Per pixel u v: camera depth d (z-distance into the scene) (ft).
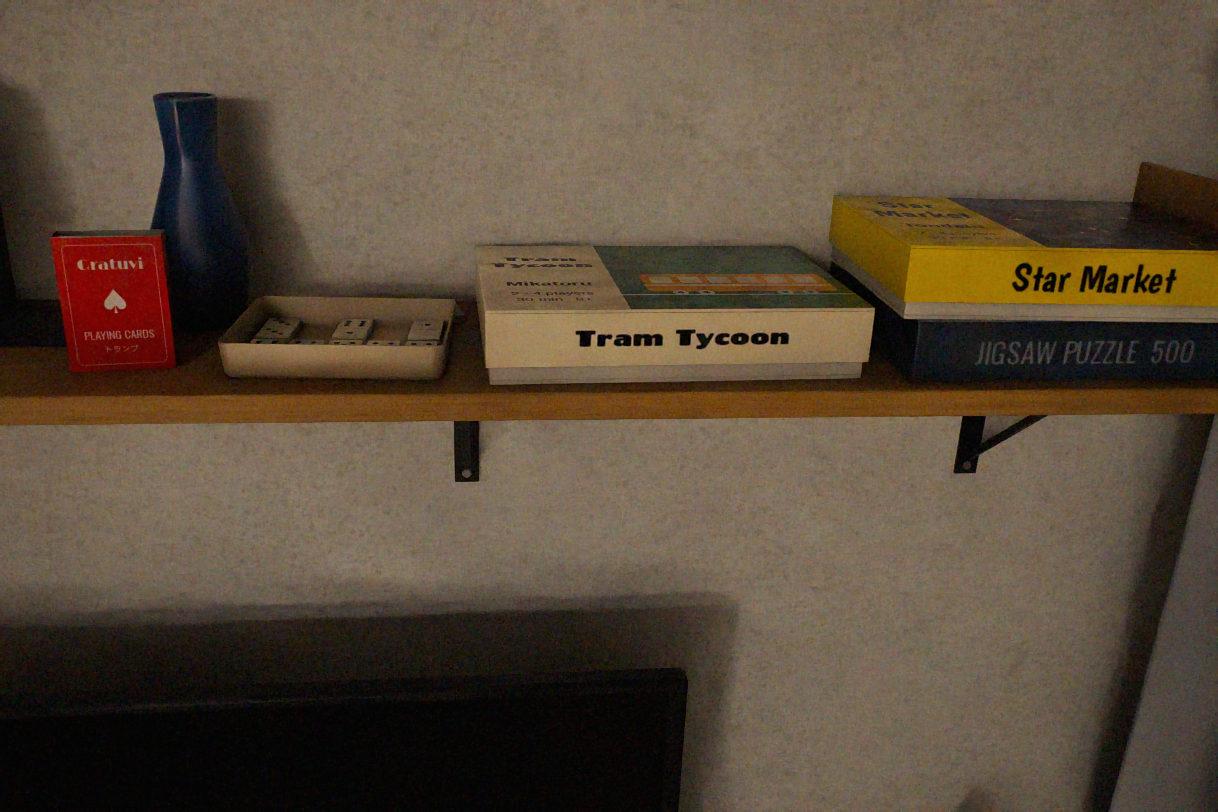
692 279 2.591
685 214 2.959
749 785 3.724
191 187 2.508
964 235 2.482
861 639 3.554
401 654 3.364
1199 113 3.030
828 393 2.392
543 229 2.927
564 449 3.174
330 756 2.735
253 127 2.742
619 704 2.784
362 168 2.811
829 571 3.442
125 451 3.015
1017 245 2.399
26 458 2.988
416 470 3.142
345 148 2.787
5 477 3.000
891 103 2.915
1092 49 2.927
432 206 2.869
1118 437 3.388
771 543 3.378
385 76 2.735
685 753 3.640
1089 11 2.889
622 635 3.436
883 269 2.537
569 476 3.208
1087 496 3.455
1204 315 2.492
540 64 2.769
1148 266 2.425
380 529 3.197
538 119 2.819
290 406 2.253
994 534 3.466
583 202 2.913
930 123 2.948
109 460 3.019
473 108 2.789
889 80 2.892
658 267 2.693
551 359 2.336
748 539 3.362
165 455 3.033
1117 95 2.983
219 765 2.705
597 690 2.761
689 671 3.518
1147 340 2.509
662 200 2.937
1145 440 3.404
